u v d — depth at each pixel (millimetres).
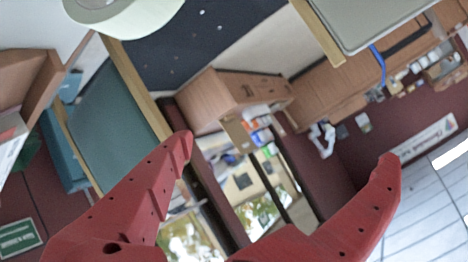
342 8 553
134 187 94
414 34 2567
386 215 77
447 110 5926
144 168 102
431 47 4178
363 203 81
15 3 218
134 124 794
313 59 5035
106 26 204
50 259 63
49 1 249
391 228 4144
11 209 1322
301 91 5406
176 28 1923
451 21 3984
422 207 4042
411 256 3012
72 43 338
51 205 1558
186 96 3058
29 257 1270
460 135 5685
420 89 6198
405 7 510
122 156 850
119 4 192
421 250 2972
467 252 2233
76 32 324
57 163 1523
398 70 4522
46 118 1527
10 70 266
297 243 59
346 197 6240
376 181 88
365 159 7049
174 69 2532
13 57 265
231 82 2995
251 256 55
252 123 3324
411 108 6366
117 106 807
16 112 351
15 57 267
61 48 333
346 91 5037
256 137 3729
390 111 6622
